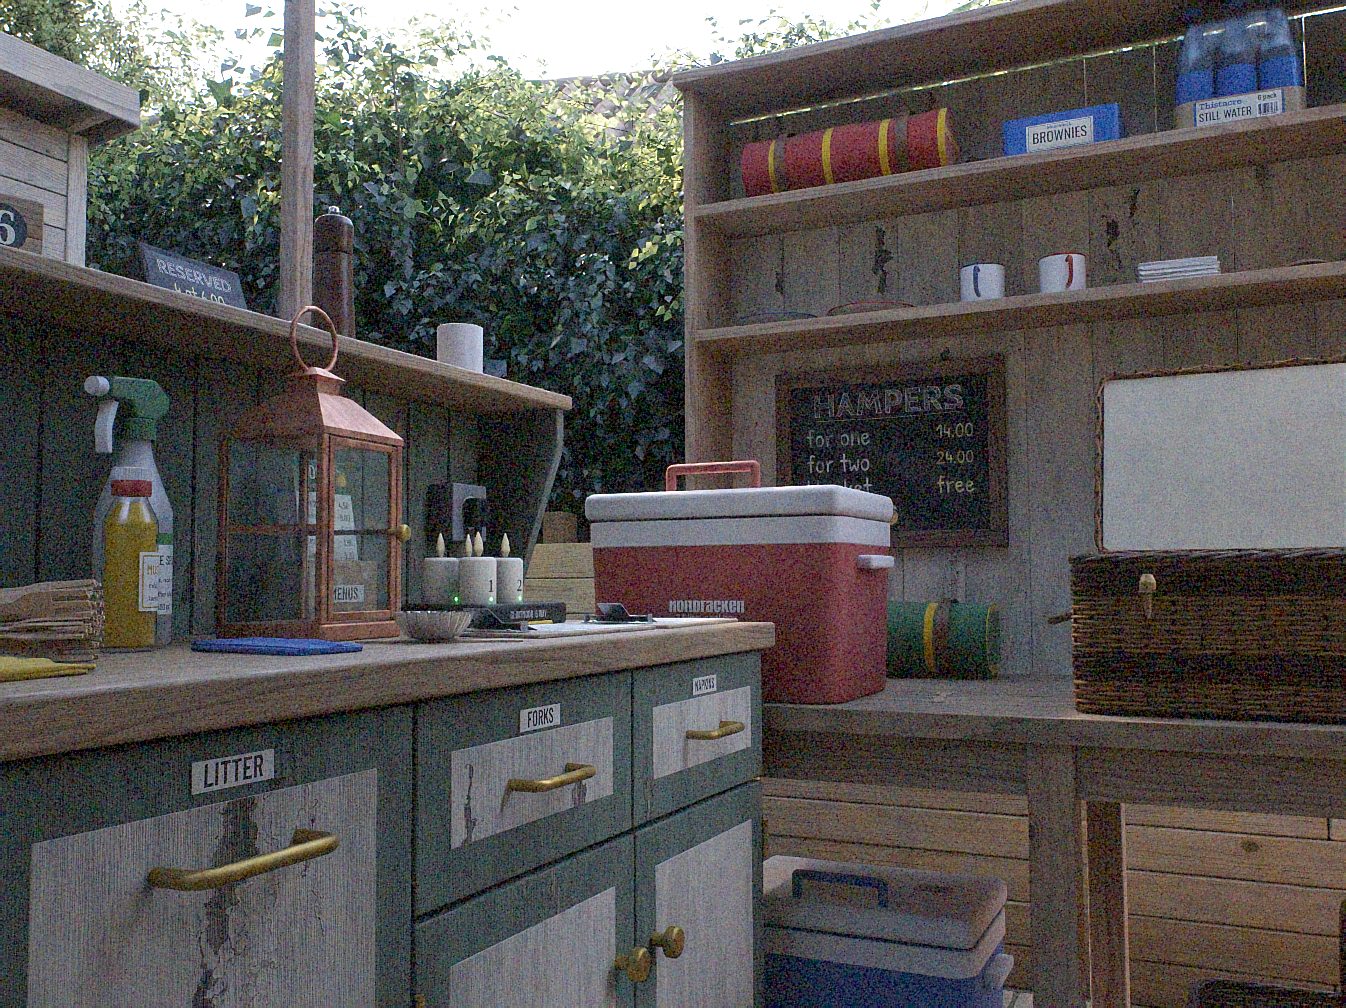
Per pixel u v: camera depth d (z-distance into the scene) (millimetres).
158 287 1110
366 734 892
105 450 1057
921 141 2158
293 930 817
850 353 2364
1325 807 1405
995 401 2215
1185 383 1911
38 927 646
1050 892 1517
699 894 1416
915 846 2868
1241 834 2563
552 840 1125
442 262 7378
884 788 2909
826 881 1838
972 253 2267
